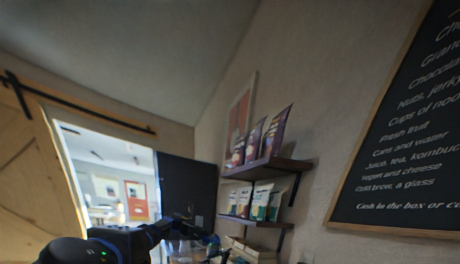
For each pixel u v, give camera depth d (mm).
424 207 518
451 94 503
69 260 328
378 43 653
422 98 540
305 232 865
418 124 539
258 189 893
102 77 2019
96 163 7785
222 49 1468
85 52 1768
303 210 873
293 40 960
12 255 2573
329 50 791
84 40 1656
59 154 2343
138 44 1557
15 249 2557
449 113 501
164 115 2497
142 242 530
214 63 1586
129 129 2466
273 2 1101
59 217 2554
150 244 604
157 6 1296
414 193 534
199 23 1333
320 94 810
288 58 983
